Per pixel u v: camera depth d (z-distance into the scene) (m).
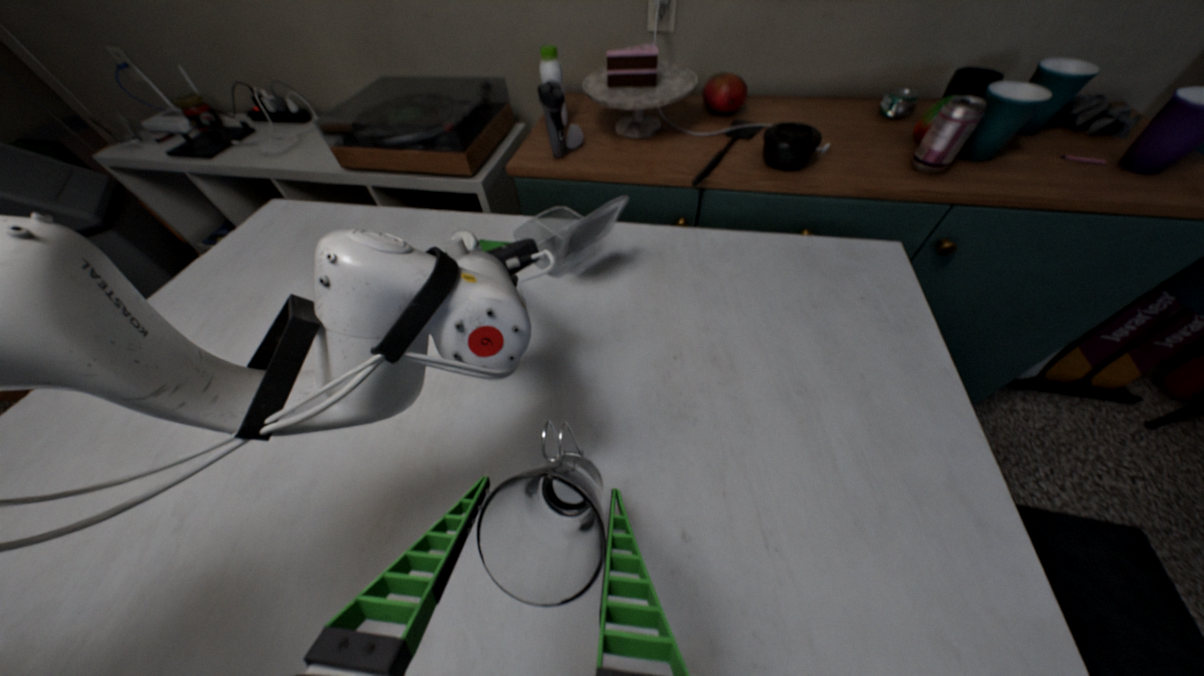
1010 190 0.714
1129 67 0.851
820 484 0.474
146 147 1.317
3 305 0.160
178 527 0.495
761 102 1.021
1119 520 1.103
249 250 0.866
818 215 0.818
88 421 0.607
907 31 0.888
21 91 2.387
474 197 1.445
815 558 0.427
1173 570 1.024
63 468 0.559
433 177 1.053
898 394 0.541
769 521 0.453
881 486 0.468
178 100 1.292
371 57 1.214
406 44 1.160
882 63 0.942
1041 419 1.300
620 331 0.647
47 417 0.617
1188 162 0.730
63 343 0.173
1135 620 0.964
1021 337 0.941
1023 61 0.882
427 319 0.258
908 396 0.539
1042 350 0.956
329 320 0.247
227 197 1.377
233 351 0.678
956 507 0.448
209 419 0.222
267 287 0.781
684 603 0.409
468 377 0.610
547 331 0.658
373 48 1.191
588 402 0.567
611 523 0.224
